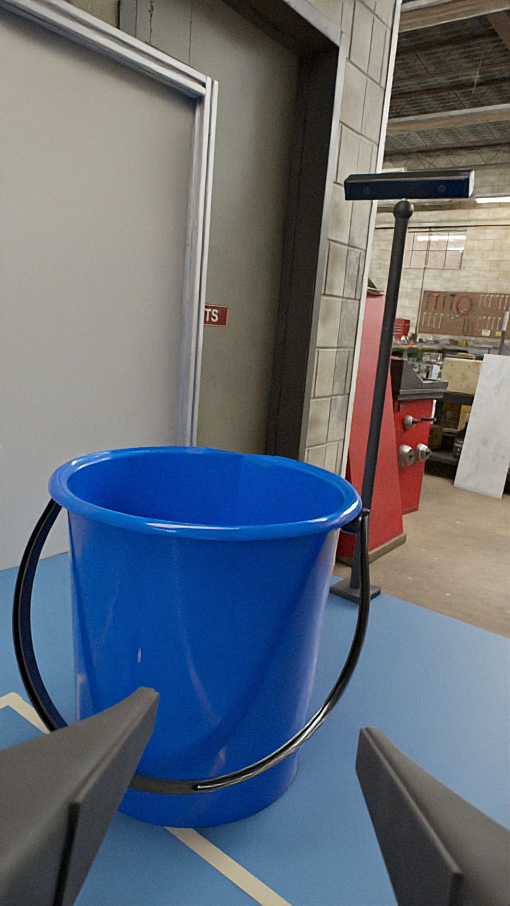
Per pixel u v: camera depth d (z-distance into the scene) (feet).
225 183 6.864
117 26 4.824
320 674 2.465
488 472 14.802
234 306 7.395
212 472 2.240
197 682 1.562
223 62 6.495
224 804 1.685
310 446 8.511
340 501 1.854
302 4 6.528
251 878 1.552
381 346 2.940
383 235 46.344
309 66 7.416
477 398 15.092
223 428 7.678
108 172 3.204
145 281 3.529
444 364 15.674
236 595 1.510
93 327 3.316
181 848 1.622
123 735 0.340
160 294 3.635
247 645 1.562
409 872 0.293
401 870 0.305
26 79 2.788
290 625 1.620
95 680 1.672
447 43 26.114
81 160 3.072
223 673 1.565
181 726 1.596
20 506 3.184
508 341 42.158
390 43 8.136
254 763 1.572
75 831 0.247
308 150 7.597
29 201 2.905
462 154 42.398
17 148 2.815
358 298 8.774
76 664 1.771
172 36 5.901
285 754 1.558
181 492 2.233
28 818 0.222
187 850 1.617
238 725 1.625
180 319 3.799
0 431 3.016
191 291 3.725
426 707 2.310
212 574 1.483
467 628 2.957
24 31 2.743
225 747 1.632
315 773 1.926
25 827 0.216
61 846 0.241
